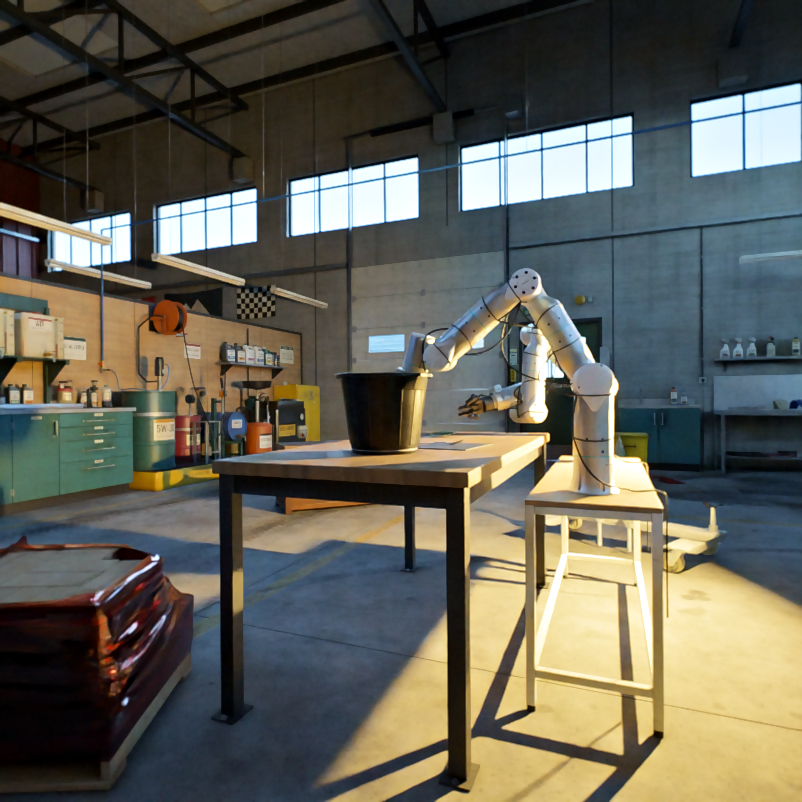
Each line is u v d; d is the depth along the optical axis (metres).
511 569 3.040
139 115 10.952
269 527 4.093
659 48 7.609
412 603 2.544
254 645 2.119
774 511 4.529
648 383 7.681
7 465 4.571
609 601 2.550
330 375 9.689
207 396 7.655
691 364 7.470
